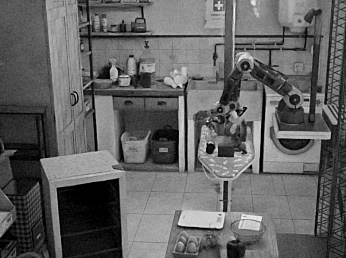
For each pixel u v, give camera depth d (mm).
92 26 5757
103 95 5476
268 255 2297
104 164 3480
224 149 3440
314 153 5466
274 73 3458
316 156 5473
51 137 3955
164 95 5371
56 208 3259
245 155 3491
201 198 5010
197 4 5682
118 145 5819
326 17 5592
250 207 4811
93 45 5916
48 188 3274
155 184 5347
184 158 5638
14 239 3573
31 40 3744
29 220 3656
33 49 3763
